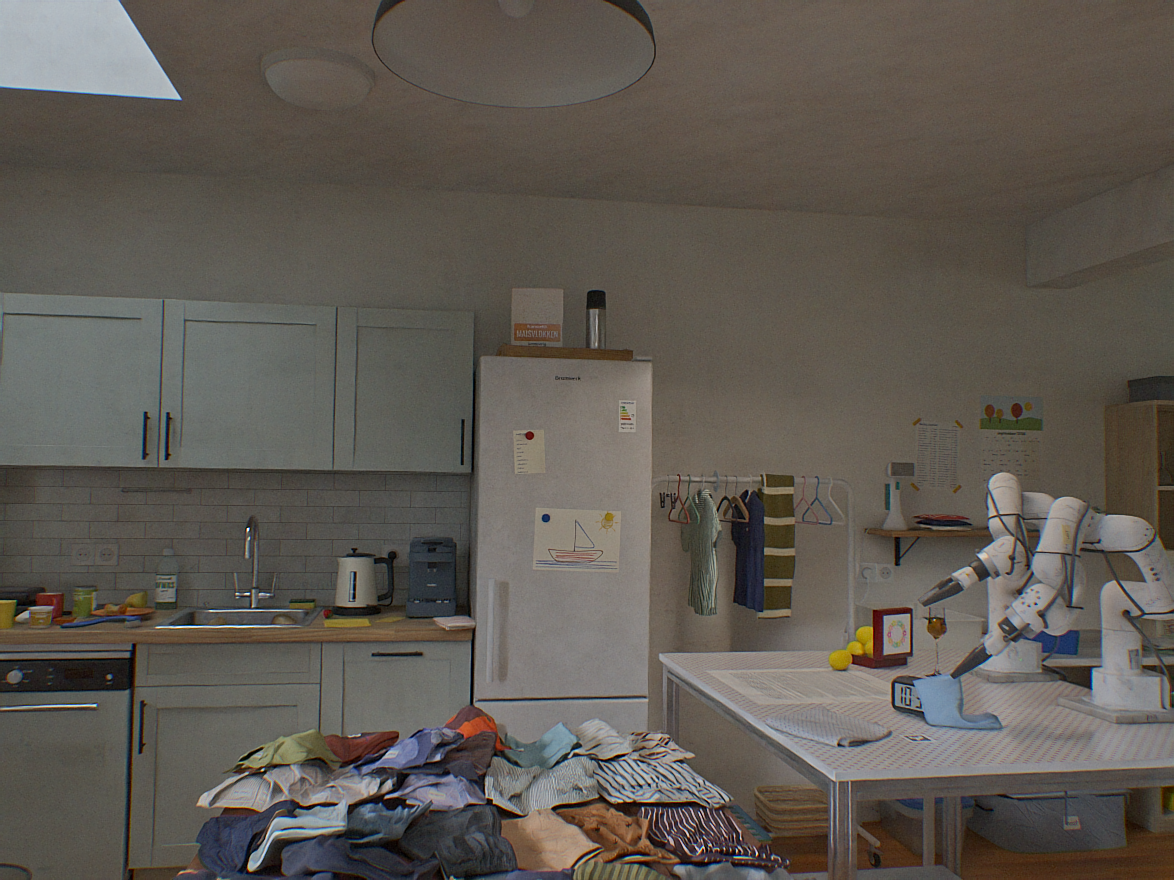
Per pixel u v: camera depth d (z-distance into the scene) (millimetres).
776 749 2052
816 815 3721
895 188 3882
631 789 2016
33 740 3117
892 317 4279
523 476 3340
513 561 3322
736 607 4113
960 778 1805
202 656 3230
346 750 2175
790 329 4203
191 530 3781
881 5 2417
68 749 3132
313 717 3269
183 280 3821
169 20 2547
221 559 3794
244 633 3207
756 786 4093
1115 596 2231
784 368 4191
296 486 3850
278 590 3822
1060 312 4408
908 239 4307
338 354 3568
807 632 4157
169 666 3213
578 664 3342
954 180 3772
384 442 3588
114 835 3142
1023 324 4376
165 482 3774
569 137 3364
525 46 1629
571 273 4064
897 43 2621
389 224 3955
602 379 3398
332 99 2845
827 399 4216
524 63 1644
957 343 4322
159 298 3804
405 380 3610
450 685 3344
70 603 3702
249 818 1774
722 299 4161
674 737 2905
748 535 3826
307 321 3556
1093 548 2167
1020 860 3742
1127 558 4256
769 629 4131
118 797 3149
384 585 3886
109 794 3145
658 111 3119
